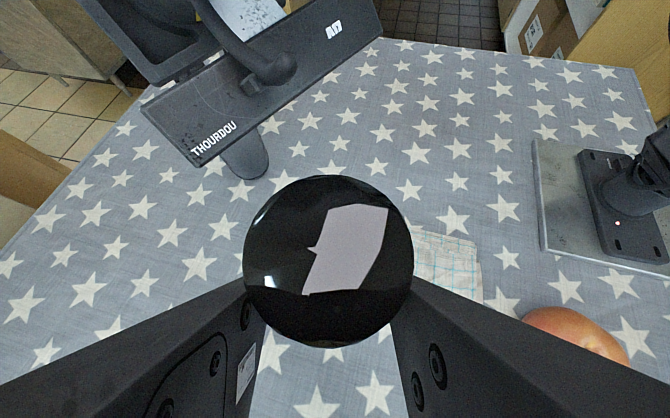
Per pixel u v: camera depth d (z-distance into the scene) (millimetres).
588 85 518
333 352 316
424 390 59
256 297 66
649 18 803
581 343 249
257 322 78
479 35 1786
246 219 405
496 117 486
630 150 440
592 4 1026
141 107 93
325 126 491
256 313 77
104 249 390
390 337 321
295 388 300
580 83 521
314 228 73
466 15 1911
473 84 531
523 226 383
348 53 129
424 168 438
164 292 357
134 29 138
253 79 93
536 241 372
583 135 459
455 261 349
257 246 71
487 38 1766
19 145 688
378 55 588
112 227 407
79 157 1397
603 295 335
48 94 1655
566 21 1153
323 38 120
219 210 414
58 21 1181
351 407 290
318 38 119
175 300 351
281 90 116
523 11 1462
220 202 421
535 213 392
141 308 348
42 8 1123
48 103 1613
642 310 325
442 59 573
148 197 431
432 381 54
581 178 402
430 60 573
